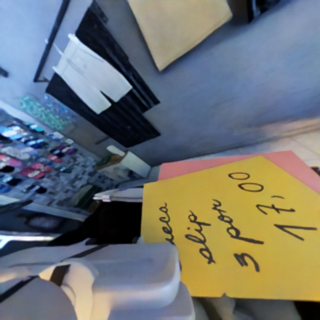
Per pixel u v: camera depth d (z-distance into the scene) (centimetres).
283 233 13.9
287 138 107.5
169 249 12.8
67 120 133.6
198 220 18.7
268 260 12.8
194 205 20.8
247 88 84.1
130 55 79.4
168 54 68.8
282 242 13.3
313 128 99.5
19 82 109.7
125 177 183.0
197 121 113.0
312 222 13.6
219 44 68.4
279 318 10.7
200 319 11.7
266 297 11.1
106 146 172.6
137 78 85.9
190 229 18.1
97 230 27.6
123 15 65.2
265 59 70.4
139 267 10.3
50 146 148.8
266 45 65.7
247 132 114.0
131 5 56.6
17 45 85.4
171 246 13.4
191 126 118.9
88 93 97.4
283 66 71.6
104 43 72.9
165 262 10.5
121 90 90.3
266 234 14.4
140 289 8.0
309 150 88.7
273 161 21.3
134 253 12.2
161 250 12.7
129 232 22.1
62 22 71.5
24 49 86.7
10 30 78.9
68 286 8.5
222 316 11.3
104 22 68.5
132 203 29.1
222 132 118.8
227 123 109.5
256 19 59.1
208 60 75.0
